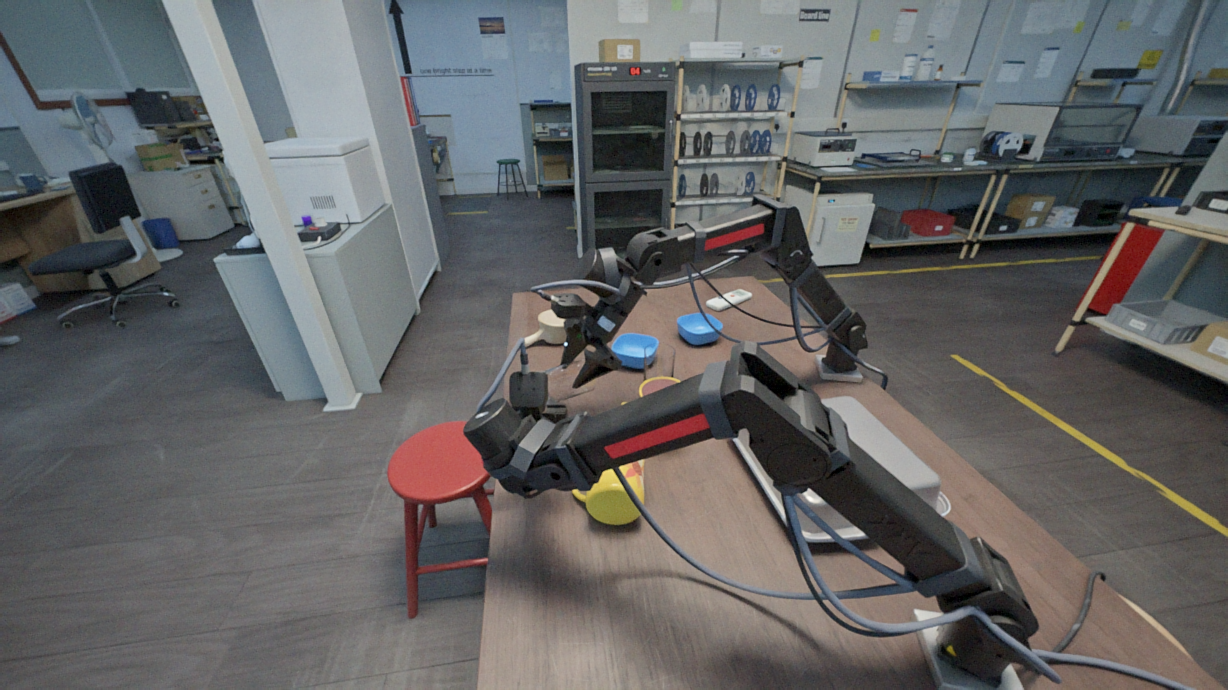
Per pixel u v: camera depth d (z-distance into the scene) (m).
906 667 0.497
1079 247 3.985
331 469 1.775
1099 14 3.539
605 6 3.046
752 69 3.374
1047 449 1.819
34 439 1.948
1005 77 3.677
